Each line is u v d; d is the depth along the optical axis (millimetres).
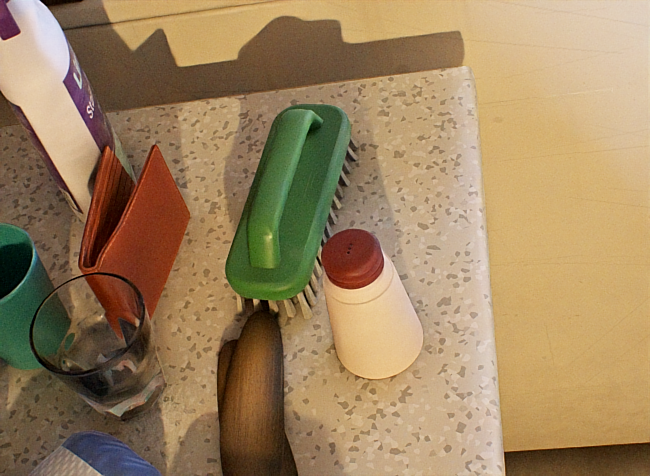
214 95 1115
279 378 824
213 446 814
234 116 1001
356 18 1034
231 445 794
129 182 914
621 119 1123
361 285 752
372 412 805
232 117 1001
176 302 896
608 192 1208
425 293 854
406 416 798
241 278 840
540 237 1271
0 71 834
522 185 1204
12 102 846
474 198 896
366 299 761
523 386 1519
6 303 812
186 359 862
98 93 1118
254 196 884
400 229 893
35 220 977
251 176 956
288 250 847
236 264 849
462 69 979
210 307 886
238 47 1066
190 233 934
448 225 886
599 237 1268
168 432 829
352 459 787
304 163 893
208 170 970
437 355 821
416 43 1055
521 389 1525
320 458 792
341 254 752
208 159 978
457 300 845
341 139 902
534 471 1669
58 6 1038
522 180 1198
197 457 812
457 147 930
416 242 883
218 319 878
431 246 878
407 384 812
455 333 829
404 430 792
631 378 1495
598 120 1125
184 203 932
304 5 1024
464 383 804
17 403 870
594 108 1112
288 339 855
